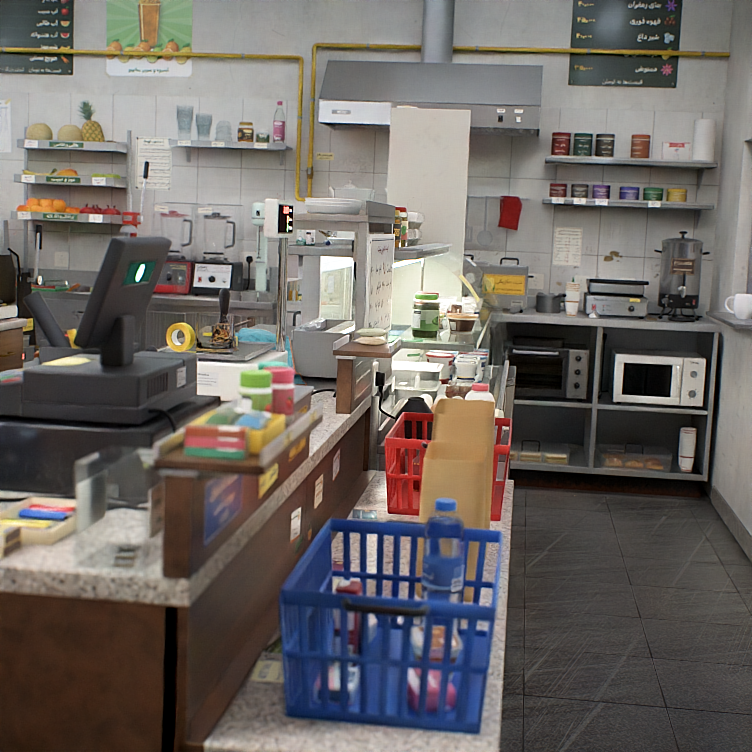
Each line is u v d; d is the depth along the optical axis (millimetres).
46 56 6908
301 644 1511
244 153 6831
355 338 3101
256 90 6785
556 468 6229
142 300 1996
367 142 6736
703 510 5926
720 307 6235
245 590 1782
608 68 6524
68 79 6914
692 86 6486
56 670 1457
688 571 4831
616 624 4136
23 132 6979
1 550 1475
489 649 1476
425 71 6318
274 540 1979
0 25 6920
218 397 2178
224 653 1671
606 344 6684
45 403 1836
